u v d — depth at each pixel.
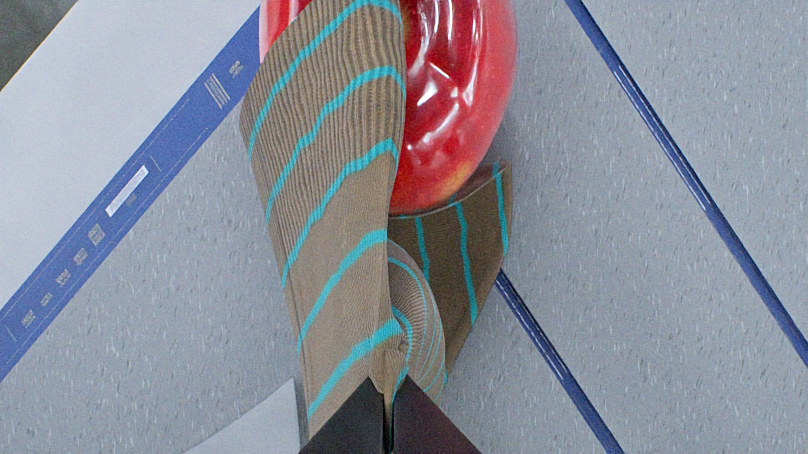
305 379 0.175
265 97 0.182
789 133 0.251
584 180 0.250
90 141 0.250
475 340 0.250
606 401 0.251
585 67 0.250
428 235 0.247
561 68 0.250
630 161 0.250
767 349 0.252
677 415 0.251
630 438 0.251
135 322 0.248
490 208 0.247
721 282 0.251
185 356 0.248
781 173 0.251
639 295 0.251
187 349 0.248
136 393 0.248
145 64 0.250
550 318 0.250
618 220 0.250
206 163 0.248
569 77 0.250
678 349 0.251
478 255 0.247
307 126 0.165
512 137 0.250
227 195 0.248
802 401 0.252
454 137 0.180
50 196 0.250
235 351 0.249
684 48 0.250
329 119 0.156
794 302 0.252
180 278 0.248
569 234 0.250
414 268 0.163
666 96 0.250
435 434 0.106
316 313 0.161
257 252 0.249
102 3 0.249
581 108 0.250
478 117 0.183
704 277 0.251
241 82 0.248
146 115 0.250
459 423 0.250
